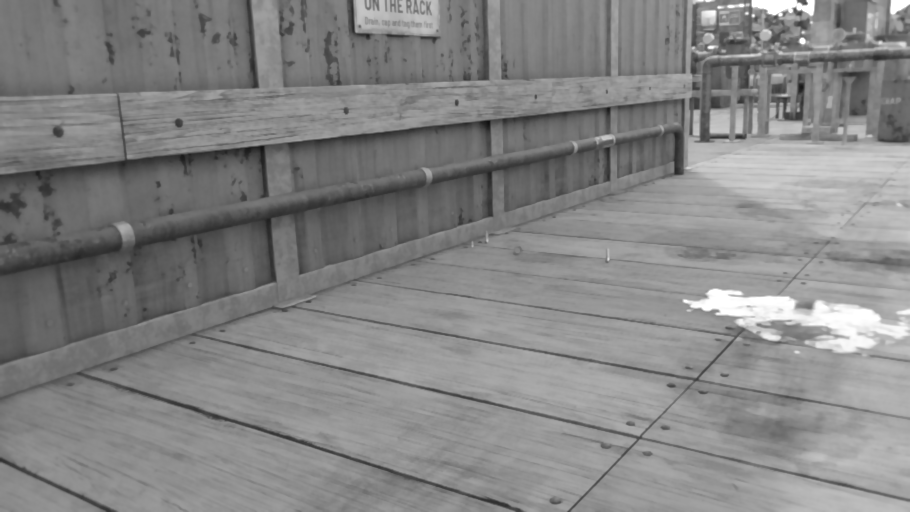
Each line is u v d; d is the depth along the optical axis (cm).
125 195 186.0
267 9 214.4
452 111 284.7
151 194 192.2
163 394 164.4
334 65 239.7
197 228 192.0
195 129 193.5
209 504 120.1
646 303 217.7
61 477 130.2
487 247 297.8
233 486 125.3
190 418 151.7
